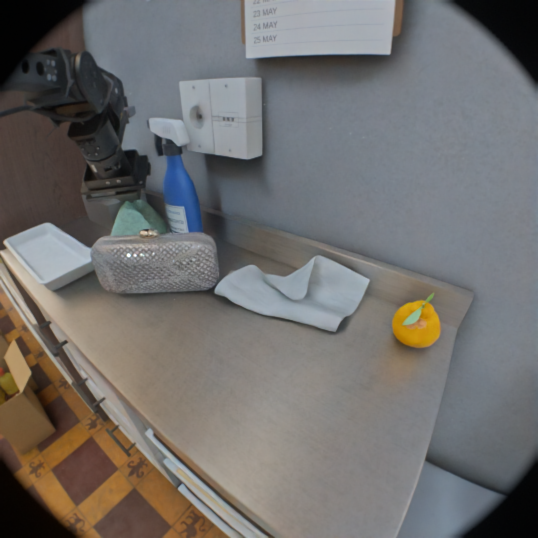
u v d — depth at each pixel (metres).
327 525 0.214
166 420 0.293
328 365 0.354
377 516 0.217
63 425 1.077
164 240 0.423
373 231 0.433
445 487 0.518
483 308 0.383
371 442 0.273
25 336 1.482
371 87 0.340
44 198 0.692
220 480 0.245
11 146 0.583
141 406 0.305
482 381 0.432
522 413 0.408
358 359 0.361
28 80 0.209
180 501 0.880
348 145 0.394
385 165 0.377
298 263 0.527
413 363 0.354
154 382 0.332
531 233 0.306
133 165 0.457
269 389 0.326
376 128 0.361
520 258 0.325
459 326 0.417
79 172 0.746
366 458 0.260
